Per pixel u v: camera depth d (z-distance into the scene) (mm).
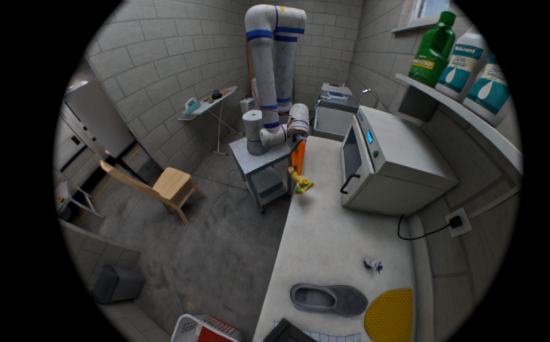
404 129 435
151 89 868
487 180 160
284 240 453
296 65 2438
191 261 994
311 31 1822
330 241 450
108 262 524
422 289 255
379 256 395
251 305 806
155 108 988
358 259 397
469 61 110
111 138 887
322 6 1408
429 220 364
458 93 168
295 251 427
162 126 1139
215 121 2072
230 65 1947
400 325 205
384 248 413
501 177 117
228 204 1470
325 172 679
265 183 1313
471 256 152
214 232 1232
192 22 912
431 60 233
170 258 965
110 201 1238
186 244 1100
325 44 1962
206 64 1450
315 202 563
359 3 1196
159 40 701
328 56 2134
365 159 399
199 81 1459
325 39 1885
